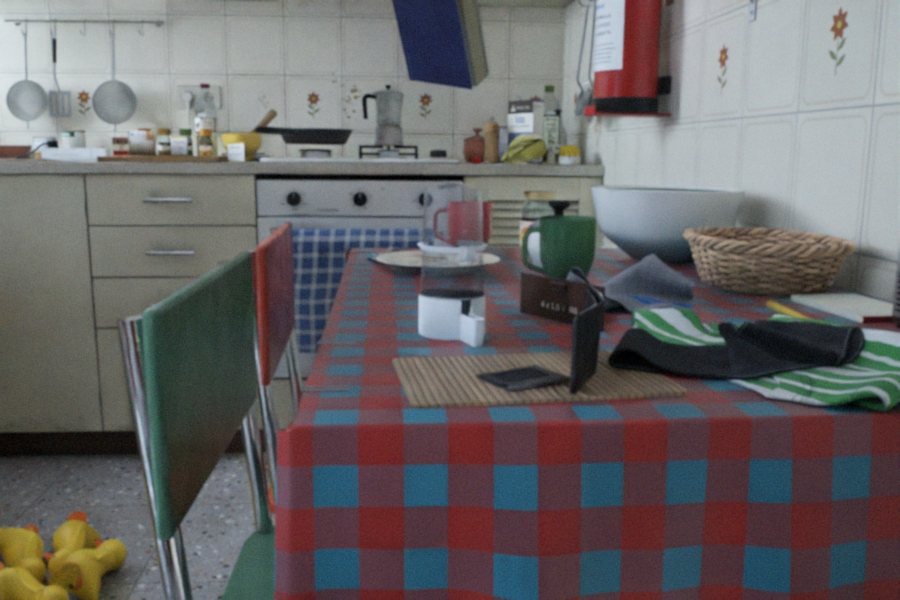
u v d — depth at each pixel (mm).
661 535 546
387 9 2773
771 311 921
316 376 635
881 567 559
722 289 1072
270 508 1011
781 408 563
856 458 551
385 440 523
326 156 2523
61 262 2262
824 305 927
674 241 1279
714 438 543
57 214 2237
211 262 2298
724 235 1212
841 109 1118
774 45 1310
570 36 2751
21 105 2698
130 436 2443
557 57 2851
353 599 534
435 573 538
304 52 2776
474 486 531
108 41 2715
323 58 2785
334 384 613
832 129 1142
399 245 2262
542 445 531
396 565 532
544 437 531
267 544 978
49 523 1985
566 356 694
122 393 2347
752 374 625
